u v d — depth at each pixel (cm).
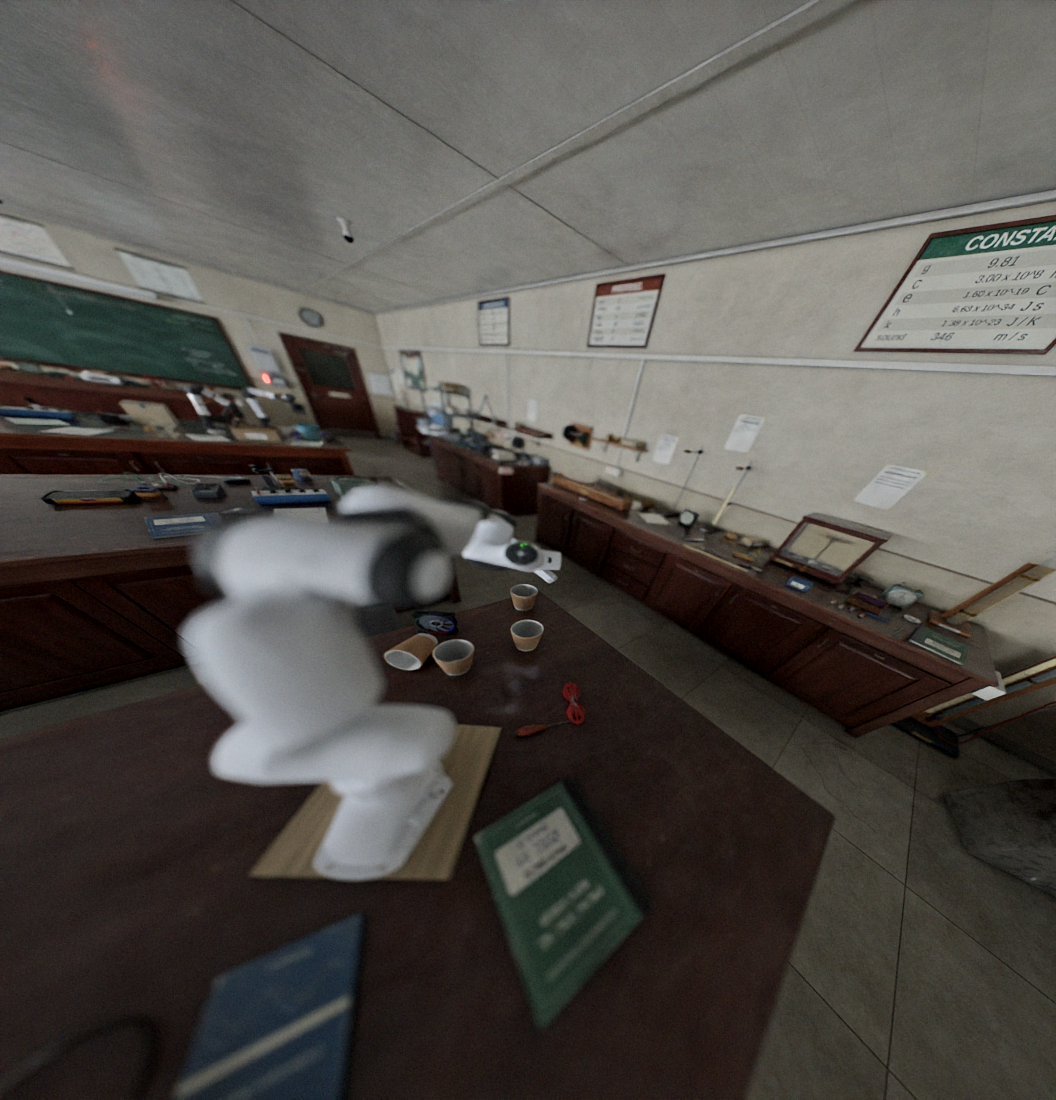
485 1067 36.7
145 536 119.5
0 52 143.0
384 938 43.9
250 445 258.5
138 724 62.5
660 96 108.4
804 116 106.7
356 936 42.9
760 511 239.3
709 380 228.1
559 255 237.7
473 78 114.7
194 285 474.3
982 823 136.9
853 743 177.5
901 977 98.9
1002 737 190.4
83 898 42.7
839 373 178.1
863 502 193.3
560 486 311.1
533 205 182.0
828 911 110.3
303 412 313.3
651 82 105.0
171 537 121.6
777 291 182.9
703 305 212.1
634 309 245.7
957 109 96.5
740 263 189.7
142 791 53.5
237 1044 34.9
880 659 154.4
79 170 243.1
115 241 418.9
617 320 259.4
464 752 67.1
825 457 197.8
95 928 40.7
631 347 259.2
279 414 620.5
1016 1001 98.4
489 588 257.0
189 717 65.2
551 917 47.6
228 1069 33.6
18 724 120.1
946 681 140.1
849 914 110.5
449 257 279.3
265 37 113.8
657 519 261.3
